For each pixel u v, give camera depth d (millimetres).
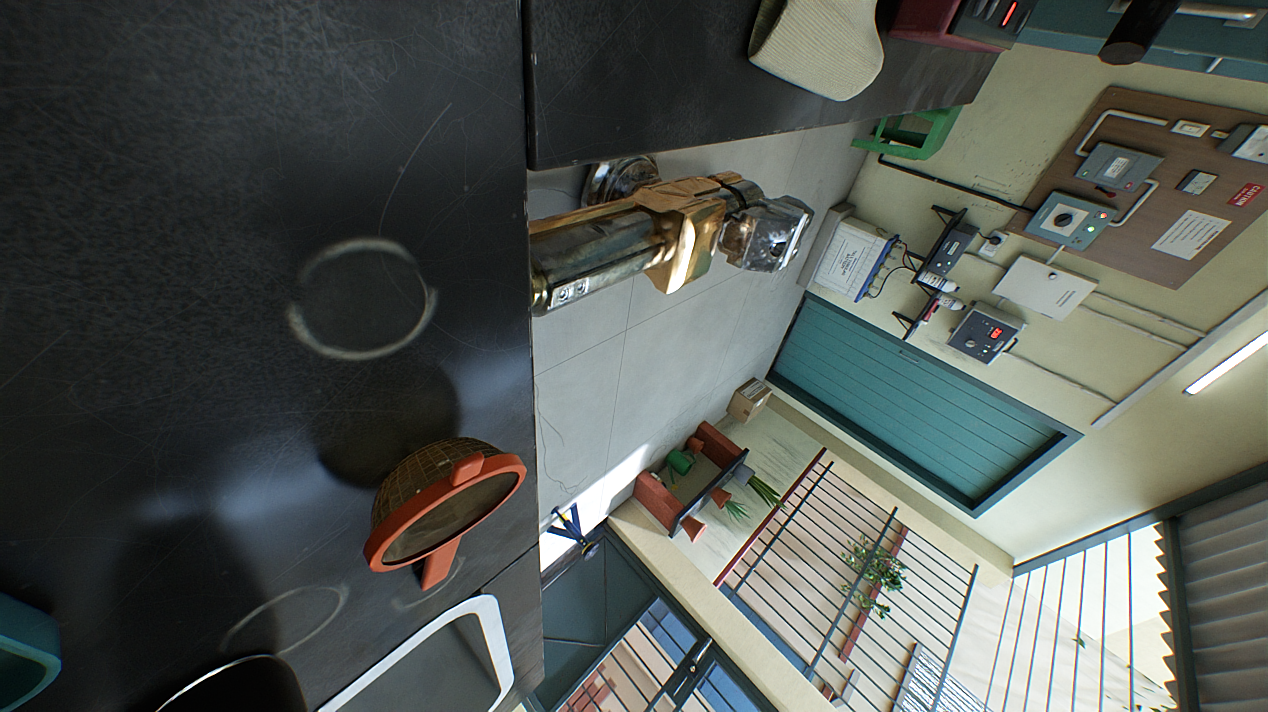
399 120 147
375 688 618
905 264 3157
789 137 2104
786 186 2379
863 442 3979
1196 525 2444
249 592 207
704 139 272
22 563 137
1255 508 2234
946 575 6033
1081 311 2582
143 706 199
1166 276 2269
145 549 162
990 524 3453
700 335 2640
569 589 2896
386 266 170
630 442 2758
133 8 97
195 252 127
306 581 230
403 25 134
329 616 259
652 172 1396
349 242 156
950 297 2935
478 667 640
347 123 137
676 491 3457
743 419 3961
